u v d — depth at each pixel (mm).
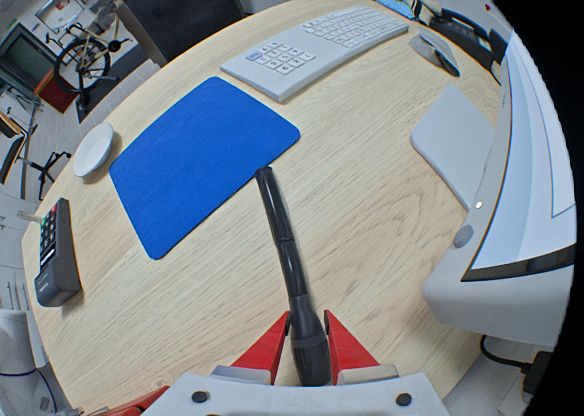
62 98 1984
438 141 161
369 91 210
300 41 247
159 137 283
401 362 139
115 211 281
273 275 201
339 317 173
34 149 2268
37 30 1909
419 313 146
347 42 216
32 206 1444
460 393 85
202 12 592
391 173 185
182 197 246
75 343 258
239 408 58
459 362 107
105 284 259
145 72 1641
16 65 2636
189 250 232
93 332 250
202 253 227
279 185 219
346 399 52
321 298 183
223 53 303
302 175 214
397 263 166
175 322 218
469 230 64
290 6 305
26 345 334
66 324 271
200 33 683
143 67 1692
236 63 269
